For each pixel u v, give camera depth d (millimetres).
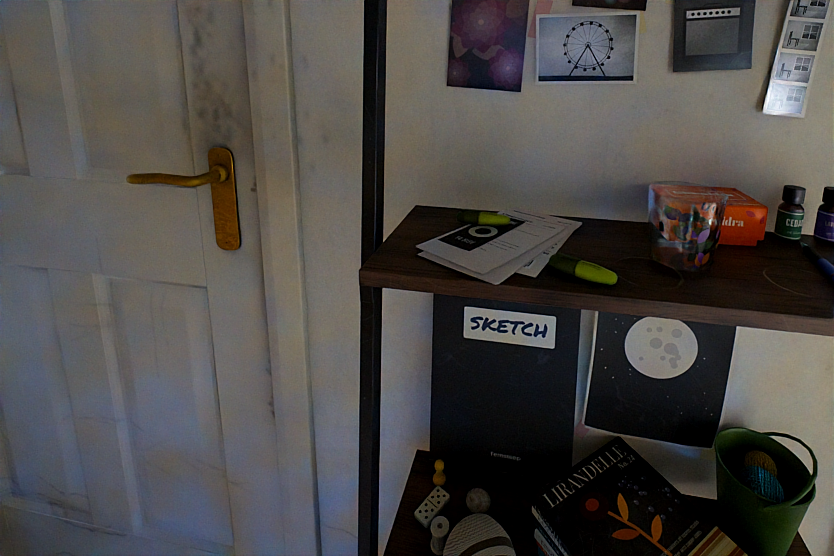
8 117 706
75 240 721
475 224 481
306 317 663
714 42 499
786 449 539
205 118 637
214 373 737
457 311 604
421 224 509
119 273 719
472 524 493
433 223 513
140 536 830
